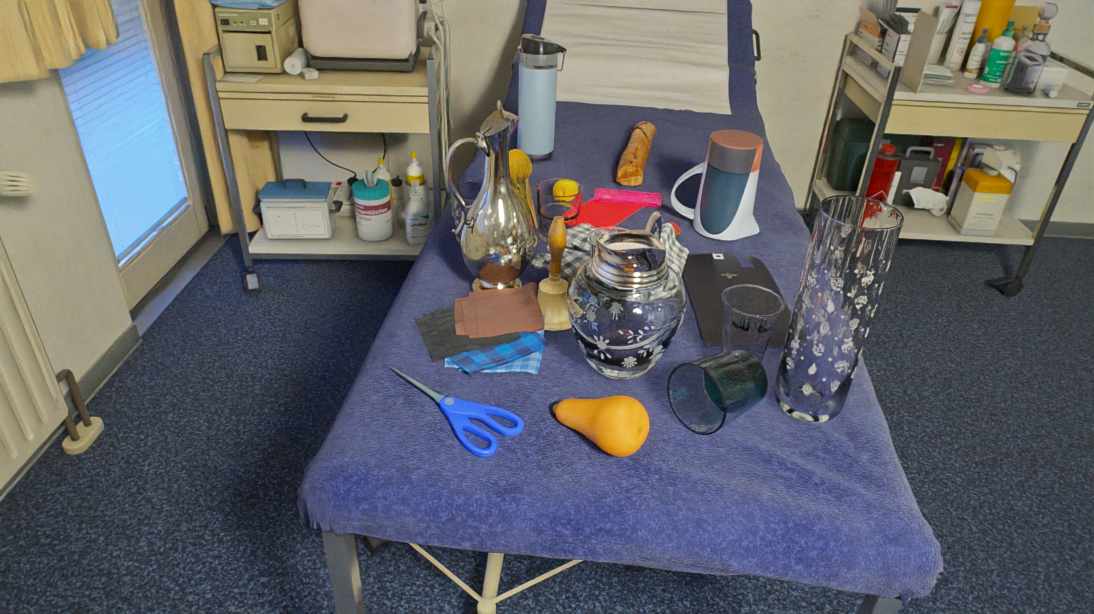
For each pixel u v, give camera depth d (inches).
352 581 36.76
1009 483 68.95
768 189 60.09
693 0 90.02
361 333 85.79
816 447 34.84
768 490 32.35
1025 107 85.17
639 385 38.35
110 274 77.37
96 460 67.43
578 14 88.81
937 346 87.60
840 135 102.99
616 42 85.05
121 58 82.89
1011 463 71.22
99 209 79.97
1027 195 111.05
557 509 31.41
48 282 68.14
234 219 93.09
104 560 58.39
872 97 91.47
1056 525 64.83
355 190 88.74
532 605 56.31
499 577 54.37
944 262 105.54
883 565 30.13
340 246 90.56
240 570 58.04
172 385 76.74
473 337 40.41
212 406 74.20
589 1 90.20
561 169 62.76
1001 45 85.26
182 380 77.48
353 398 37.02
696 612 56.28
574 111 75.48
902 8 95.26
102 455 67.98
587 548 31.44
